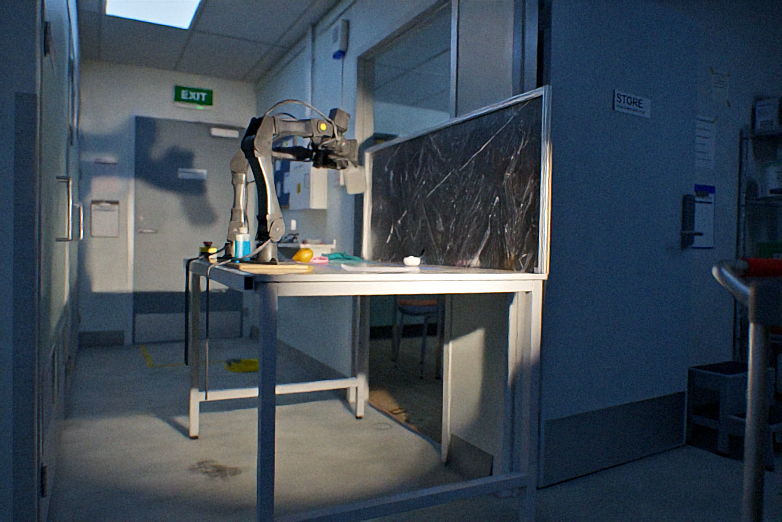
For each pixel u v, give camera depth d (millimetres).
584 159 2279
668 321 2626
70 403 3218
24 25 1425
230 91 5412
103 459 2408
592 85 2292
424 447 2647
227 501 2046
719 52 2951
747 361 3142
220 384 3736
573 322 2272
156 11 3820
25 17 1425
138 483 2179
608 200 2367
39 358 1551
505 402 2119
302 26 4055
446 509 2023
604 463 2403
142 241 5095
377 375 4098
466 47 2367
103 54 4743
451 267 2172
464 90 2378
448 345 2453
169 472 2291
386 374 4136
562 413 2253
